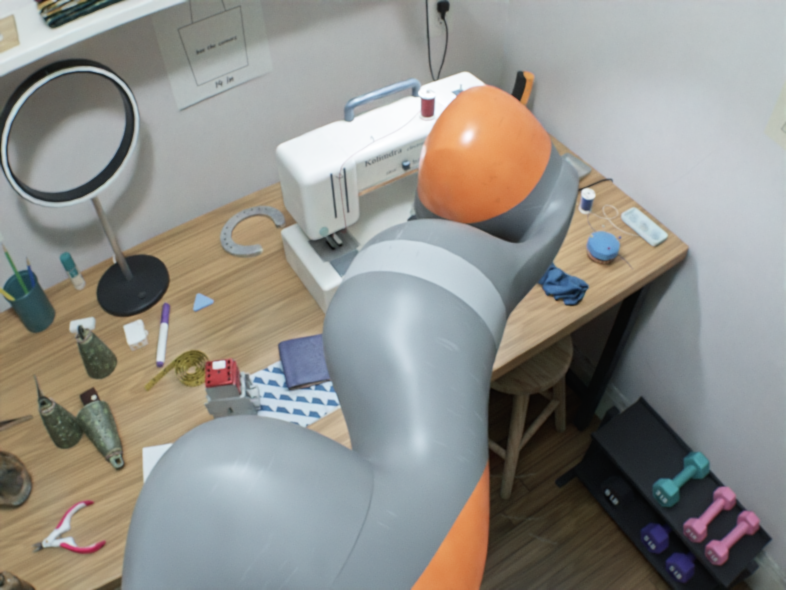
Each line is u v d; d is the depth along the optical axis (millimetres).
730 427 1342
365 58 1283
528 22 1362
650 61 1116
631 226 1244
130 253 1218
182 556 323
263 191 1328
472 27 1383
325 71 1250
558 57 1336
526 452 1749
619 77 1208
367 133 984
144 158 1141
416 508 372
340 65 1260
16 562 805
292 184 954
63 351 1063
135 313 1113
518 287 516
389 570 340
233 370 903
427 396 419
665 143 1183
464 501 395
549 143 591
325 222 989
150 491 343
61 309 1127
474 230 495
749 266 1120
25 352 1061
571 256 1200
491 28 1416
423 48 1350
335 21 1180
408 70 1370
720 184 1103
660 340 1455
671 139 1164
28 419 968
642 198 1312
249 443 349
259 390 968
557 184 587
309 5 1123
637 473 1391
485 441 433
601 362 1549
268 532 324
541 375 1385
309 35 1170
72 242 1159
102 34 928
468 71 1473
